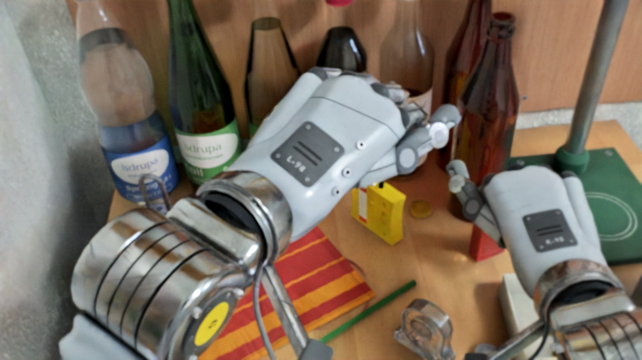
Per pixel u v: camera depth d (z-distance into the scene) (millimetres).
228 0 715
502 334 638
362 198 737
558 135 876
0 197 651
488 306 665
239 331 658
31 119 749
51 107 804
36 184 744
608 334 397
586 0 757
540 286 470
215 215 356
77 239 860
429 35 769
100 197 915
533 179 541
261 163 390
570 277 455
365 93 425
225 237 349
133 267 306
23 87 736
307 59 776
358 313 668
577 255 485
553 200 523
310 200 387
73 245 843
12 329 647
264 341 355
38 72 769
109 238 314
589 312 439
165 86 784
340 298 682
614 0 644
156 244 314
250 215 357
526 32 779
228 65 772
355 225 766
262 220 358
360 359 626
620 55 815
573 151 780
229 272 317
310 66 783
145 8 713
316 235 755
